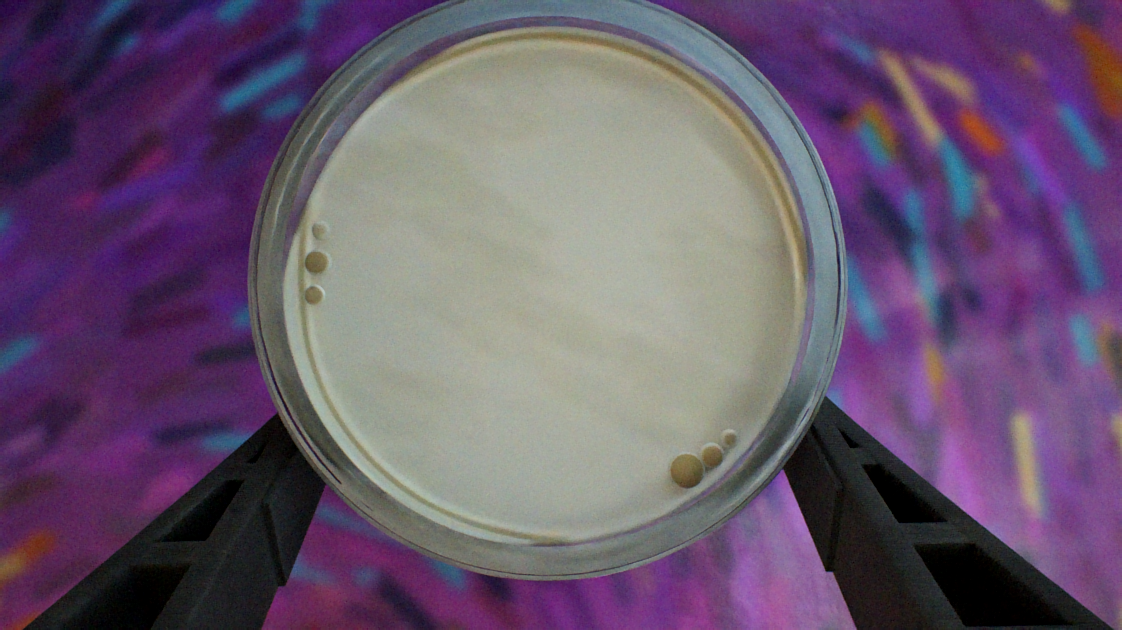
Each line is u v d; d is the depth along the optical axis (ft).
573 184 0.341
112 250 0.715
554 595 0.699
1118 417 0.714
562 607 0.698
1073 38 0.737
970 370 0.716
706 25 0.734
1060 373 0.716
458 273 0.338
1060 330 0.719
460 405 0.335
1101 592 0.704
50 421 0.704
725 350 0.337
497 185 0.341
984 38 0.736
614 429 0.335
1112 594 0.704
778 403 0.335
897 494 0.314
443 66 0.343
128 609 0.276
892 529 0.284
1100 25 0.738
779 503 0.706
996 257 0.723
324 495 0.703
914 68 0.733
